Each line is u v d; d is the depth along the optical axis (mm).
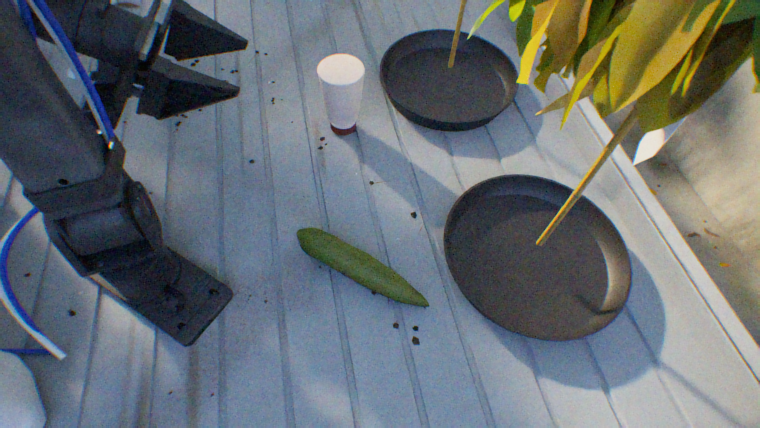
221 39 543
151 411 438
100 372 454
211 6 812
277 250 542
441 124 638
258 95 688
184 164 607
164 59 459
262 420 434
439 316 499
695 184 1553
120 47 464
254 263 527
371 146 637
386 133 652
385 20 808
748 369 439
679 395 461
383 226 562
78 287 504
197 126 647
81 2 446
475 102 690
